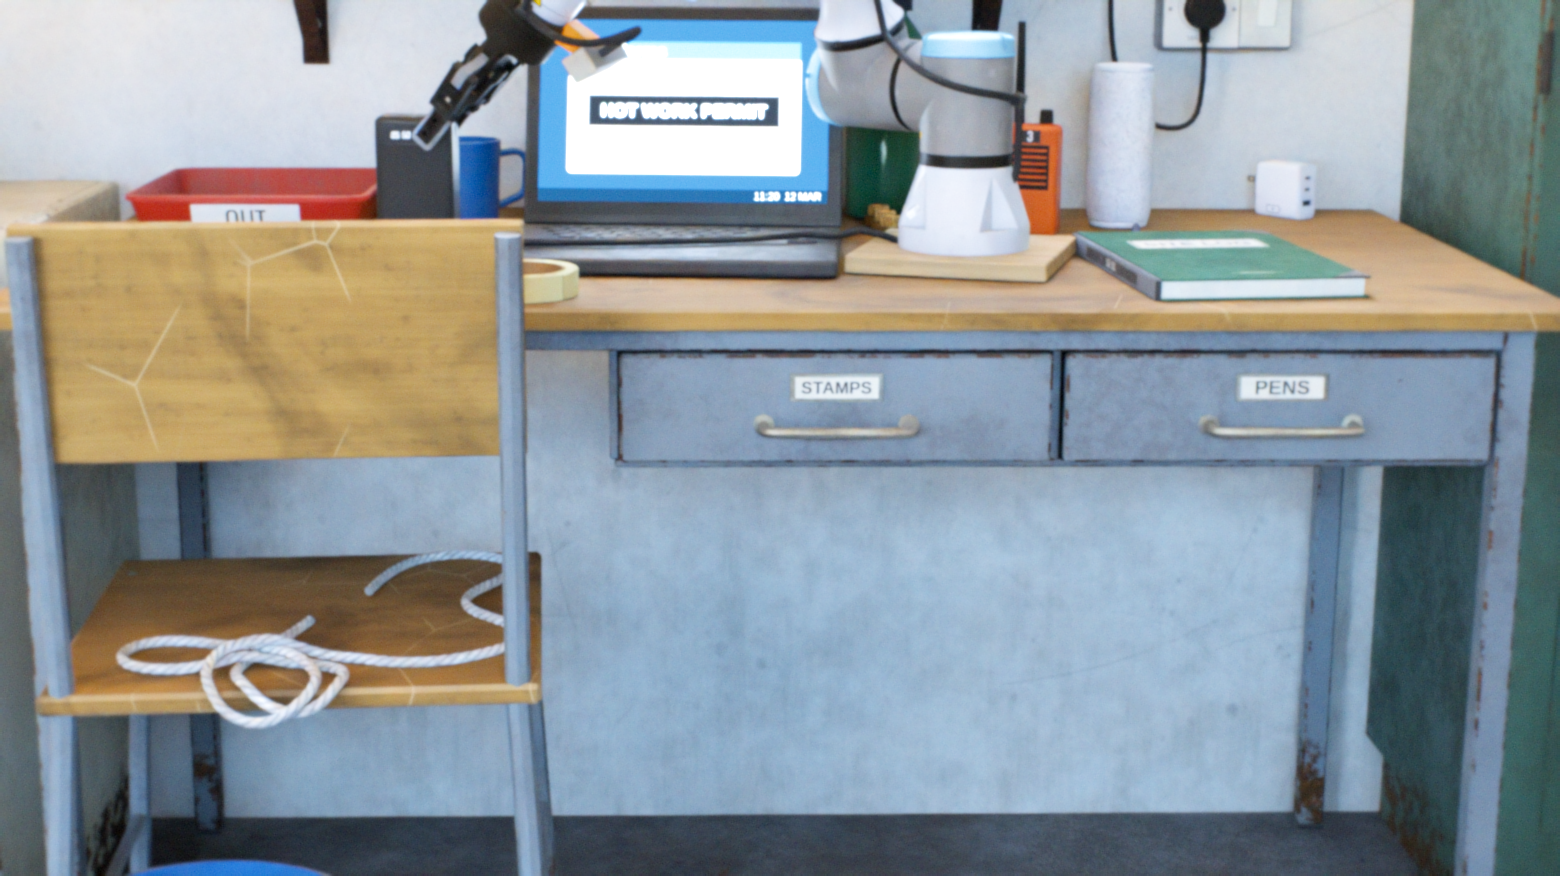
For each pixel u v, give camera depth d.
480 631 2.142
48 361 1.884
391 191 2.175
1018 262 2.211
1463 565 2.512
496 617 2.158
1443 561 2.581
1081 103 2.712
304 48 2.655
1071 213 2.688
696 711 2.865
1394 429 2.125
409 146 2.164
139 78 2.676
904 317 2.068
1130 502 2.821
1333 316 2.079
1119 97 2.530
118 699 1.967
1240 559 2.841
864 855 2.775
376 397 1.920
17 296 1.844
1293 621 2.860
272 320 1.890
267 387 1.909
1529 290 2.183
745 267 2.216
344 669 2.002
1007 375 2.104
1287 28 2.654
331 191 2.655
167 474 2.781
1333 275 2.136
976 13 2.679
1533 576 2.382
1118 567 2.839
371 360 1.909
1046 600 2.846
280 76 2.680
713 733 2.872
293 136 2.695
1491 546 2.157
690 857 2.767
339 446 1.932
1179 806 2.911
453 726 2.861
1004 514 2.820
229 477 2.783
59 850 1.984
